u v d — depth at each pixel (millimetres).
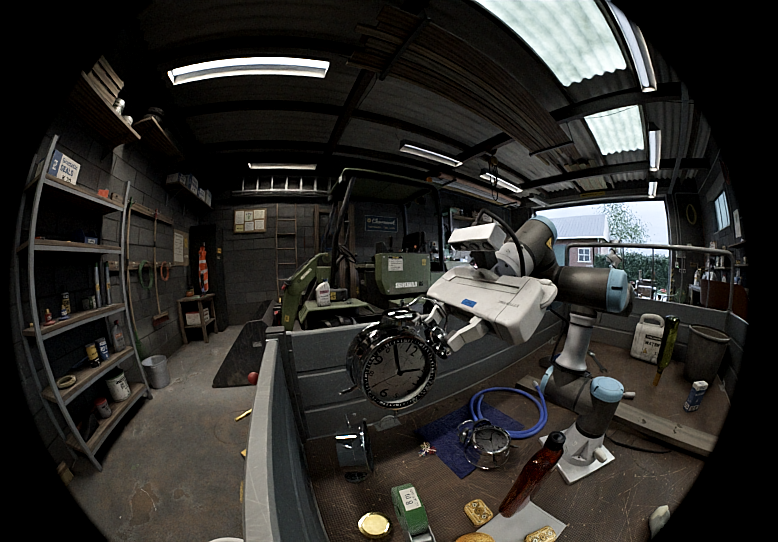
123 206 757
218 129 2131
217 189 2964
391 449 448
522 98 1177
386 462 404
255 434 145
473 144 3253
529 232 264
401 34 737
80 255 476
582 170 2780
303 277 2062
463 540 164
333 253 1964
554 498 193
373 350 226
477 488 292
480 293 249
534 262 256
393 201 2968
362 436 326
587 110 1139
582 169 2748
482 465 340
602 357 680
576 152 1718
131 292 1180
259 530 57
